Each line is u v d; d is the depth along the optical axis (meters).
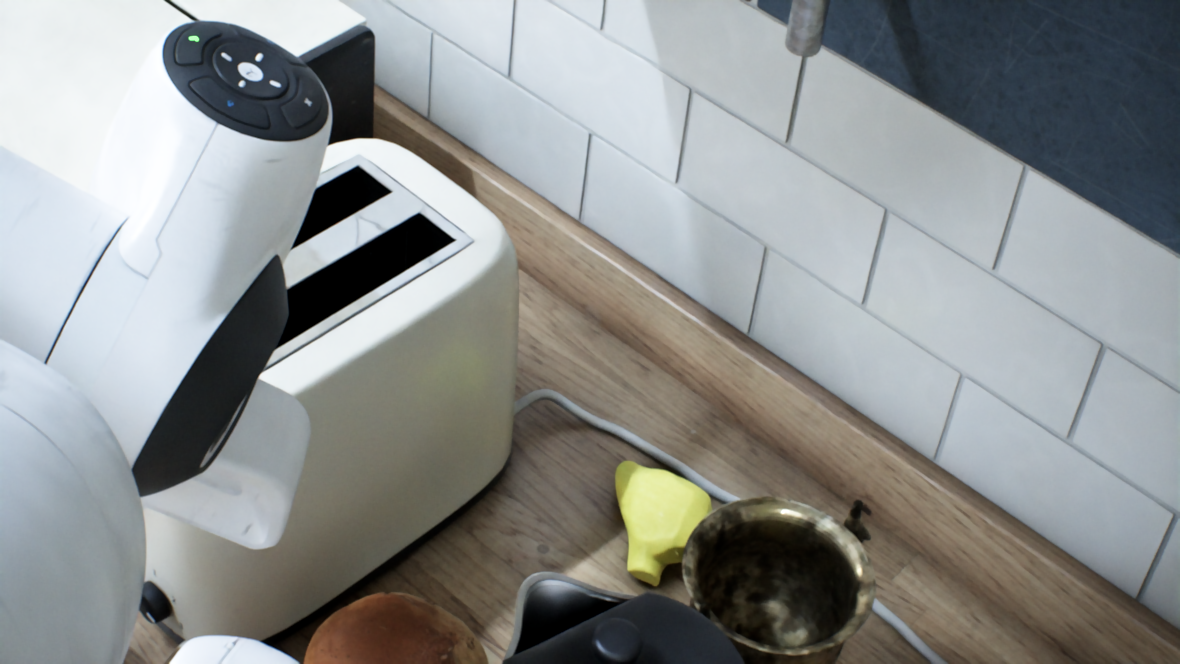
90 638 0.412
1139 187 0.580
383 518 1.096
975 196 1.042
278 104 0.696
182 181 0.674
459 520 1.175
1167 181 0.572
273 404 0.872
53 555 0.404
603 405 1.260
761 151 1.142
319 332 1.009
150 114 0.688
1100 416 1.052
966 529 1.153
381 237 1.074
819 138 1.104
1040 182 1.005
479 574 1.145
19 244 0.649
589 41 1.204
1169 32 0.547
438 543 1.160
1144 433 1.035
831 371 1.192
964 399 1.121
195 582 1.027
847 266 1.137
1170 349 0.995
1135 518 1.069
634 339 1.296
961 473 1.152
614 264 1.274
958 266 1.075
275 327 0.706
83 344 0.649
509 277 1.085
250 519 0.887
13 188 0.660
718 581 1.064
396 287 1.041
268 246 0.708
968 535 1.155
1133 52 0.559
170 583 1.040
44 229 0.655
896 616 1.145
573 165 1.274
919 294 1.107
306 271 1.043
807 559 1.056
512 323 1.110
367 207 1.087
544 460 1.219
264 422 0.864
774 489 1.220
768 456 1.241
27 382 0.461
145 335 0.655
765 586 1.076
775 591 1.076
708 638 0.848
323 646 1.004
